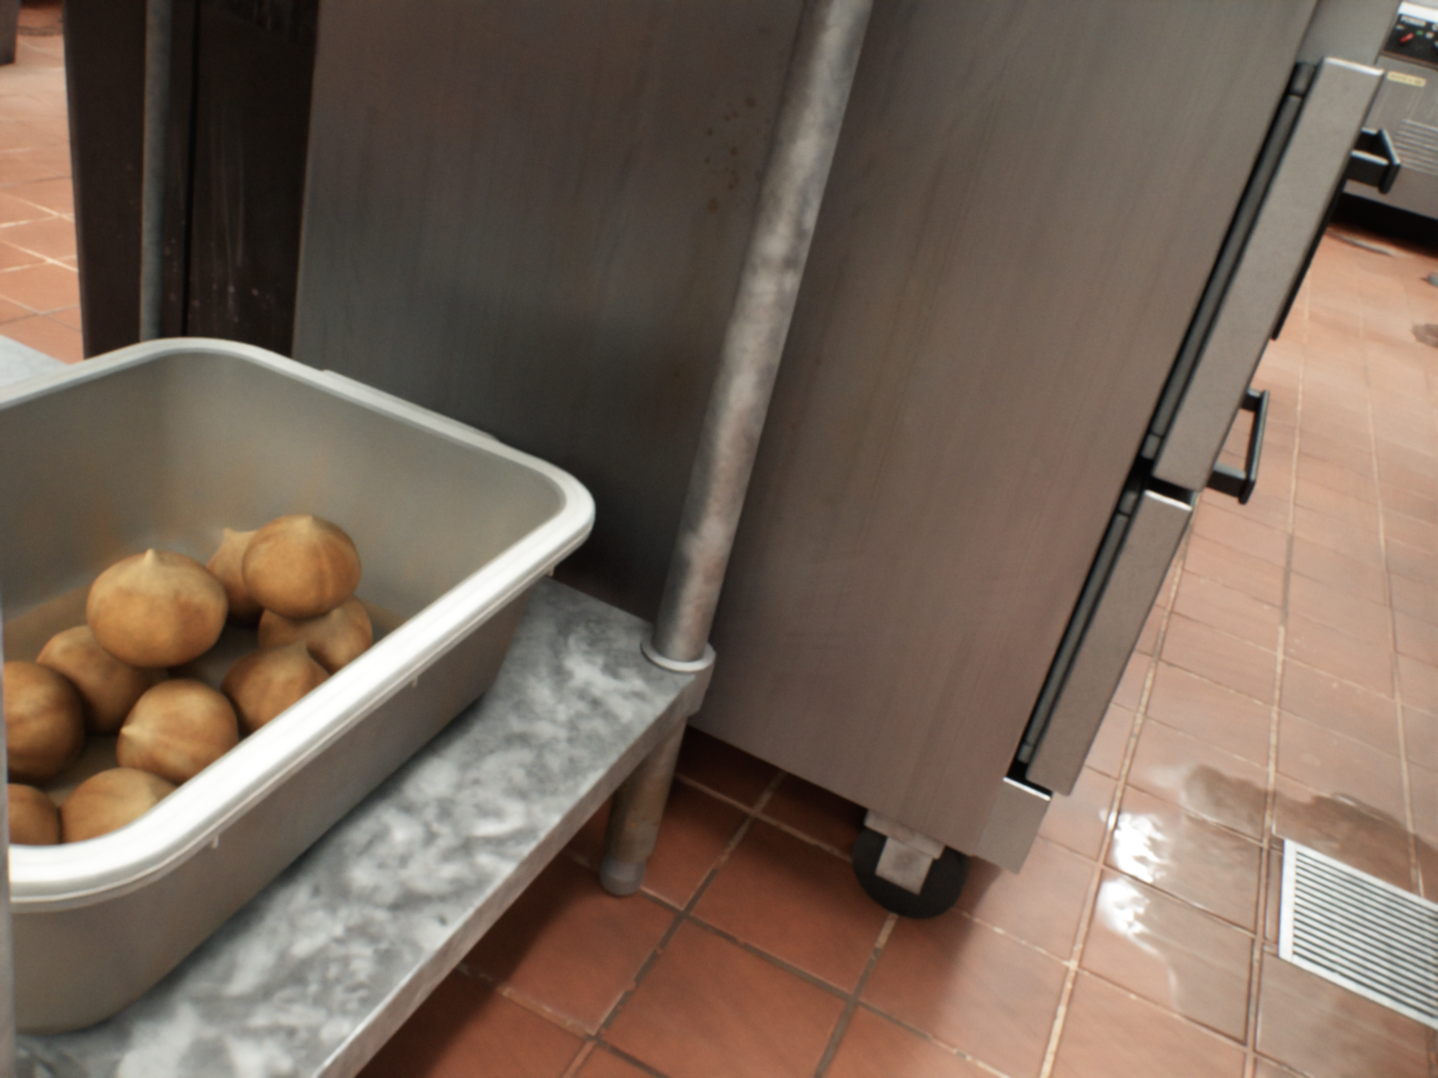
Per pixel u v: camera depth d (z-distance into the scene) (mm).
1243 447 2524
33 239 2067
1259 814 1422
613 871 1081
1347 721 1652
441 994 967
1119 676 950
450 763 828
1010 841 1027
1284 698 1668
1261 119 781
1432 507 2470
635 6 913
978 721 1000
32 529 839
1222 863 1328
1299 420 2777
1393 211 5717
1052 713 982
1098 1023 1092
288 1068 614
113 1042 605
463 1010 959
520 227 1012
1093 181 832
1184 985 1157
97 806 649
